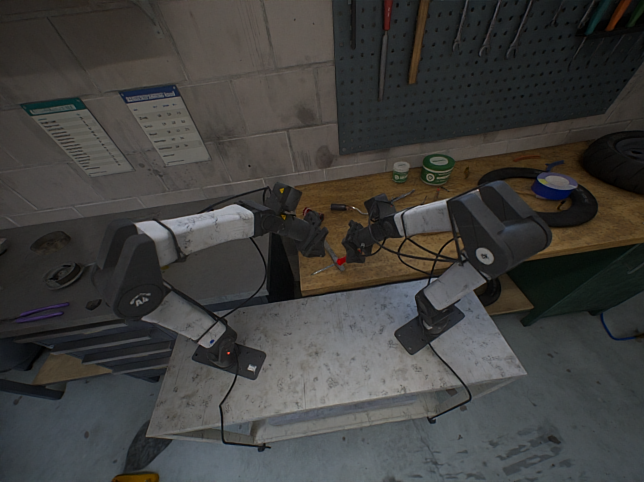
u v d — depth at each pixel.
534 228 0.327
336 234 0.954
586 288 1.145
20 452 1.291
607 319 1.463
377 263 0.835
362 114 0.995
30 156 0.977
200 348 0.653
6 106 0.855
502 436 1.146
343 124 1.037
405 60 0.876
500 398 1.245
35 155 0.977
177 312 0.419
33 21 0.713
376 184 1.165
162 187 1.147
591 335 1.411
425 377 0.563
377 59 0.863
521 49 0.899
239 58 0.829
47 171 1.028
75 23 0.725
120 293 0.312
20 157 0.976
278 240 1.364
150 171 1.083
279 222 0.524
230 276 0.858
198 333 0.480
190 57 0.812
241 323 0.703
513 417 1.189
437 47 0.860
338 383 0.572
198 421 0.547
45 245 1.072
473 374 0.558
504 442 1.131
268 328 0.684
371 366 0.590
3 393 1.509
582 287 1.131
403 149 1.159
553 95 1.040
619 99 1.116
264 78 0.880
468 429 1.174
